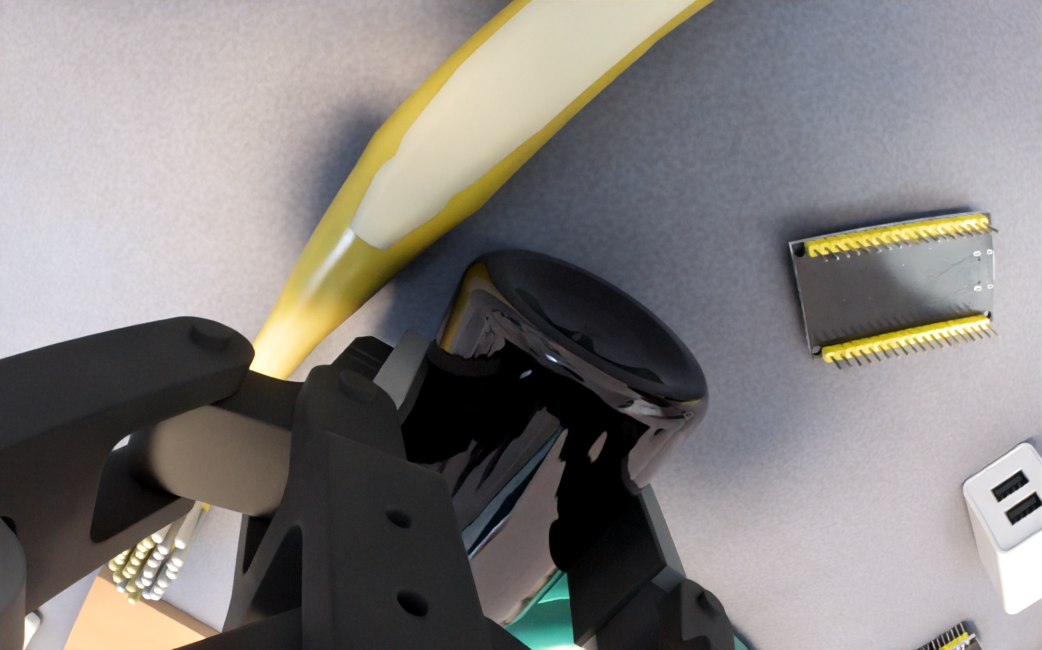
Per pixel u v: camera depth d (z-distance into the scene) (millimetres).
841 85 57
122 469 68
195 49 71
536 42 57
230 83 78
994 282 72
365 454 50
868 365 101
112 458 68
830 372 105
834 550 146
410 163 76
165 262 110
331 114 83
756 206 83
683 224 90
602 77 62
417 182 78
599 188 88
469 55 62
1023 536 92
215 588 205
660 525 99
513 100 65
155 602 214
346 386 67
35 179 91
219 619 221
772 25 53
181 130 85
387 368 84
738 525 146
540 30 55
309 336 110
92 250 107
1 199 94
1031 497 93
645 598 89
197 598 212
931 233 67
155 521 68
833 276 85
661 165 82
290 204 99
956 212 65
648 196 87
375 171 79
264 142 88
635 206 90
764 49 58
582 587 107
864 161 67
